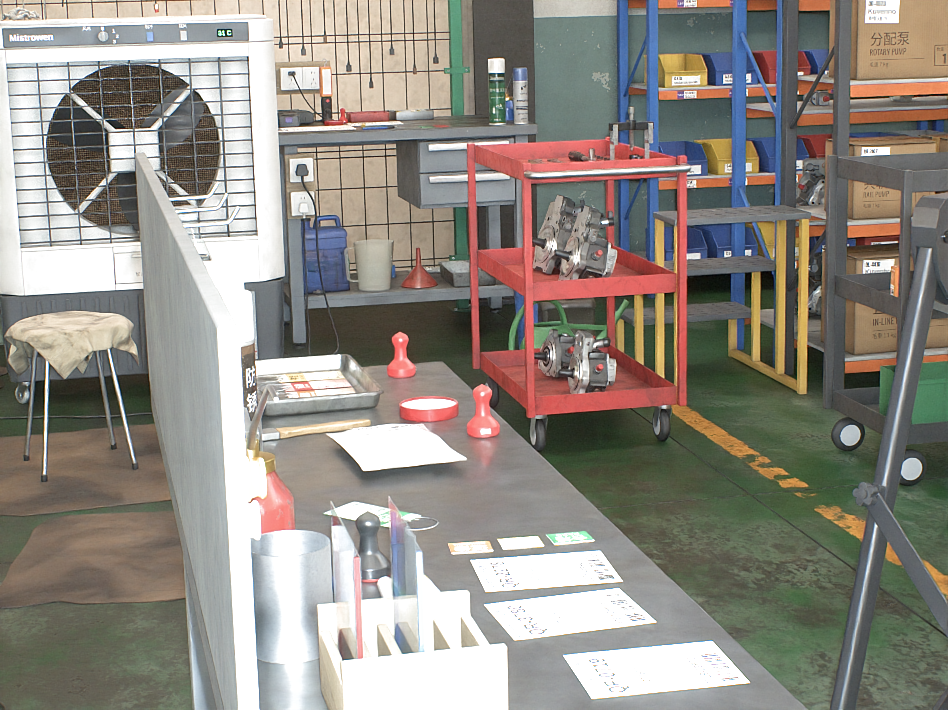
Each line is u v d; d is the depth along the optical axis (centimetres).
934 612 233.6
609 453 510.6
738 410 558.3
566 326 599.3
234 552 115.0
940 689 335.4
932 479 476.1
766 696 132.5
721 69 776.7
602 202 795.7
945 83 553.6
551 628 147.3
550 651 142.6
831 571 403.9
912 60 551.9
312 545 146.0
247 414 173.9
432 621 135.9
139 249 581.8
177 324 159.7
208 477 131.0
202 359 128.2
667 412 520.6
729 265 590.7
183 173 634.4
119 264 581.2
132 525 450.8
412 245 782.4
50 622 383.1
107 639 372.1
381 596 154.1
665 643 143.7
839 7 541.0
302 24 702.5
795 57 583.9
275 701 133.8
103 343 492.5
